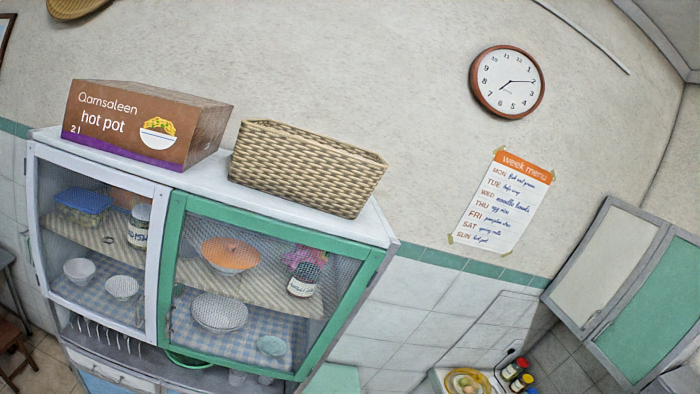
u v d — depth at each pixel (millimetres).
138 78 783
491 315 1268
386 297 1173
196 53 778
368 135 926
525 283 1221
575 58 843
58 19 583
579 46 823
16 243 960
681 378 448
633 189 1087
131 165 514
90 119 486
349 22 781
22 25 584
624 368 662
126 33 711
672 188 948
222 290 672
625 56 832
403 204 1024
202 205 538
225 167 718
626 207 952
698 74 750
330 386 1152
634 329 712
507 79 852
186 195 529
